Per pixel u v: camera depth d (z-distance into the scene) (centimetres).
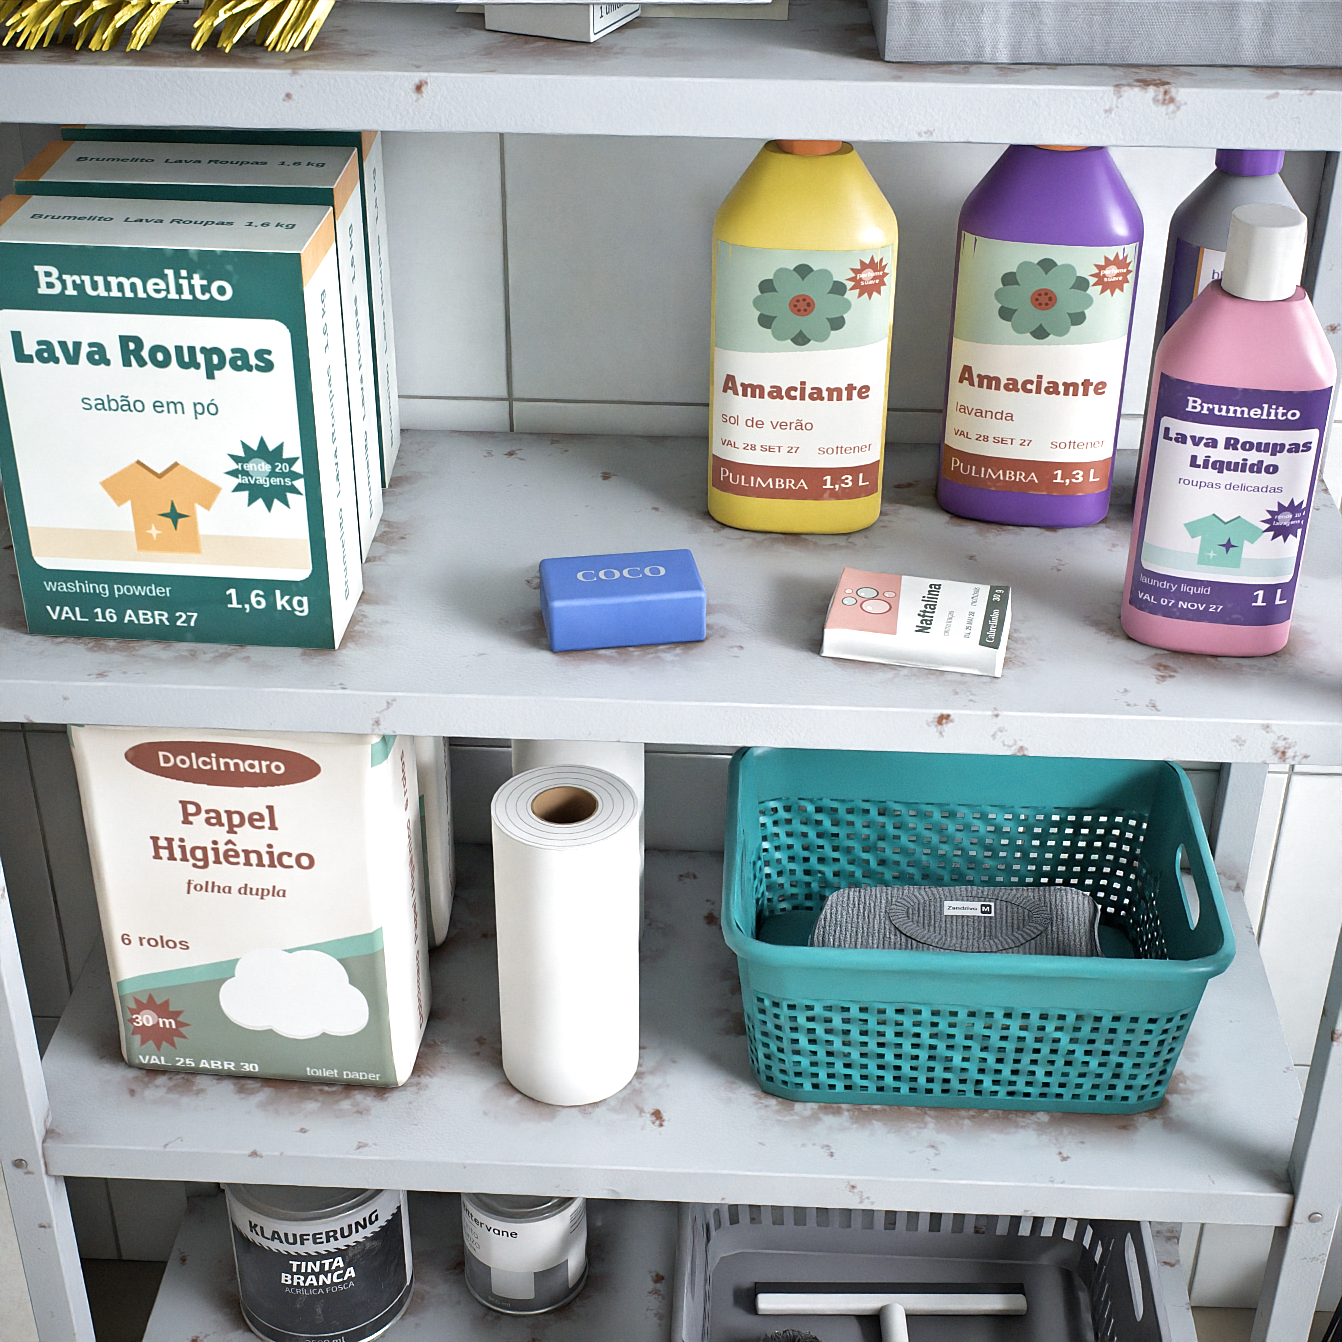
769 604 131.1
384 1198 171.3
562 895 136.2
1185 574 123.4
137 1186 196.2
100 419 119.2
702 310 148.3
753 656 125.7
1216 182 128.9
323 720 123.2
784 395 133.7
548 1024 142.1
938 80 102.4
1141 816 158.2
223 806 134.8
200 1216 189.2
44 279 115.0
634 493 144.2
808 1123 144.4
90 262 114.3
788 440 135.3
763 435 135.3
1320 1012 178.4
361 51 106.2
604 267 147.0
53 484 121.7
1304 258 144.1
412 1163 141.5
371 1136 143.1
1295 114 101.9
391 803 135.4
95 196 123.2
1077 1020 140.3
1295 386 116.5
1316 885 171.5
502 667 124.4
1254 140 102.7
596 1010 141.8
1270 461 118.8
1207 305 116.8
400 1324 178.8
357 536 129.9
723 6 114.3
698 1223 174.7
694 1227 173.4
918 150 141.6
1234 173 127.8
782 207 128.1
